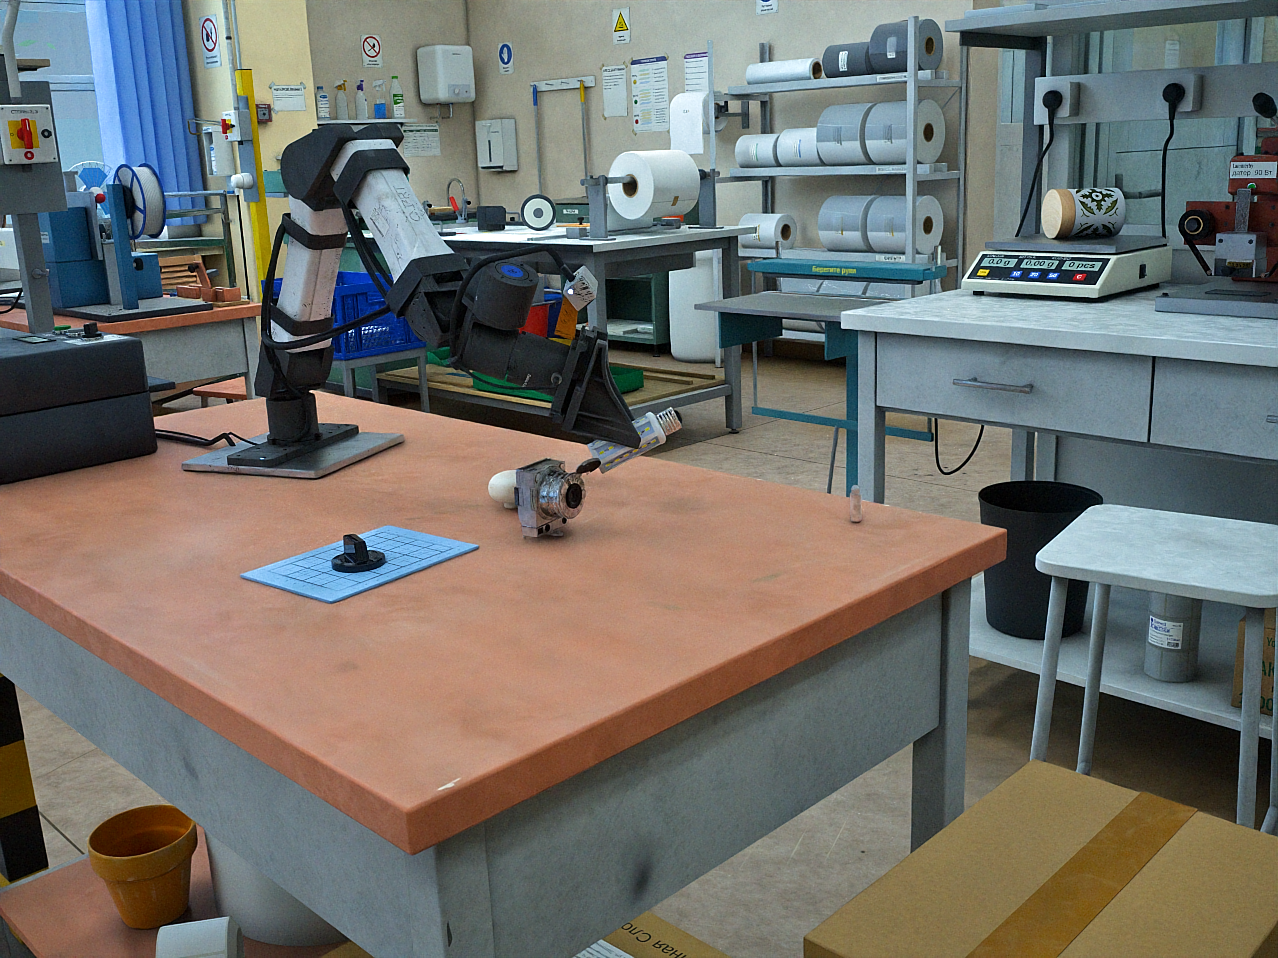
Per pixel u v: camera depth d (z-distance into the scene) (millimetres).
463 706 861
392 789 751
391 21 7955
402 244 1329
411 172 8239
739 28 6768
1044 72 2730
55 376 1553
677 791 946
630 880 923
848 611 1024
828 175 6559
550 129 8003
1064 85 2615
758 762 1015
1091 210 2545
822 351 6823
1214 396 1952
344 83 7601
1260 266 2186
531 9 7895
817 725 1068
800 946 1862
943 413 2313
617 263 4894
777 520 1258
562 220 7431
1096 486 2891
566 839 867
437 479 1472
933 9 5930
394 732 826
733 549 1173
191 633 1016
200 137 7033
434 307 1302
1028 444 2898
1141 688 2217
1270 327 2017
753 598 1044
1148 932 879
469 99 8164
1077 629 2466
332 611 1054
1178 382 1989
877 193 6369
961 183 5966
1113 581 1650
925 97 6059
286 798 949
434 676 913
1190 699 2166
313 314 1509
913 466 4567
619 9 7359
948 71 5750
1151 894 923
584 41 7622
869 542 1177
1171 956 852
